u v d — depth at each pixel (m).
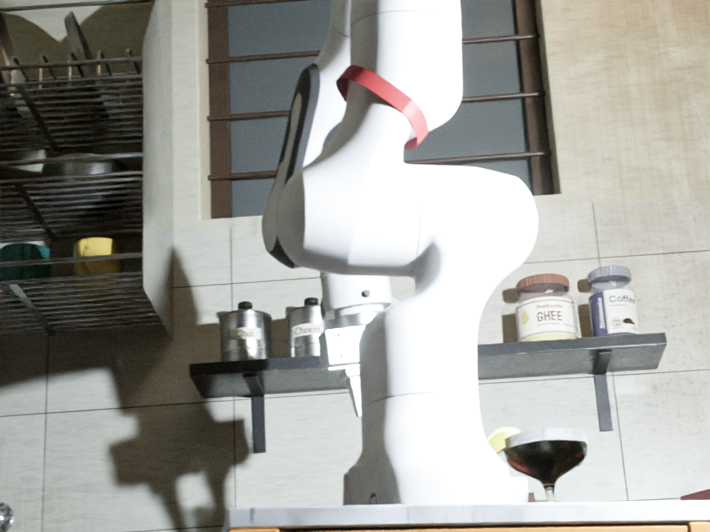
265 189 2.675
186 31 2.643
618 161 2.498
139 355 2.430
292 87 2.746
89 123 2.590
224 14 2.779
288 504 2.325
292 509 1.109
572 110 2.538
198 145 2.562
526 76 2.691
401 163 1.430
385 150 1.416
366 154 1.413
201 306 2.454
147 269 2.244
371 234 1.404
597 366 2.323
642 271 2.425
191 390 2.403
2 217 2.412
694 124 2.514
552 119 2.546
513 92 2.713
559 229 2.461
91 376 2.422
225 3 2.753
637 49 2.572
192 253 2.489
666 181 2.480
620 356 2.293
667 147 2.502
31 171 2.563
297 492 2.331
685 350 2.373
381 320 1.382
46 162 2.289
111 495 2.349
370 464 1.309
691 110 2.523
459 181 1.433
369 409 1.365
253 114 2.666
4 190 2.554
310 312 2.326
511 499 1.301
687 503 1.154
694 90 2.536
